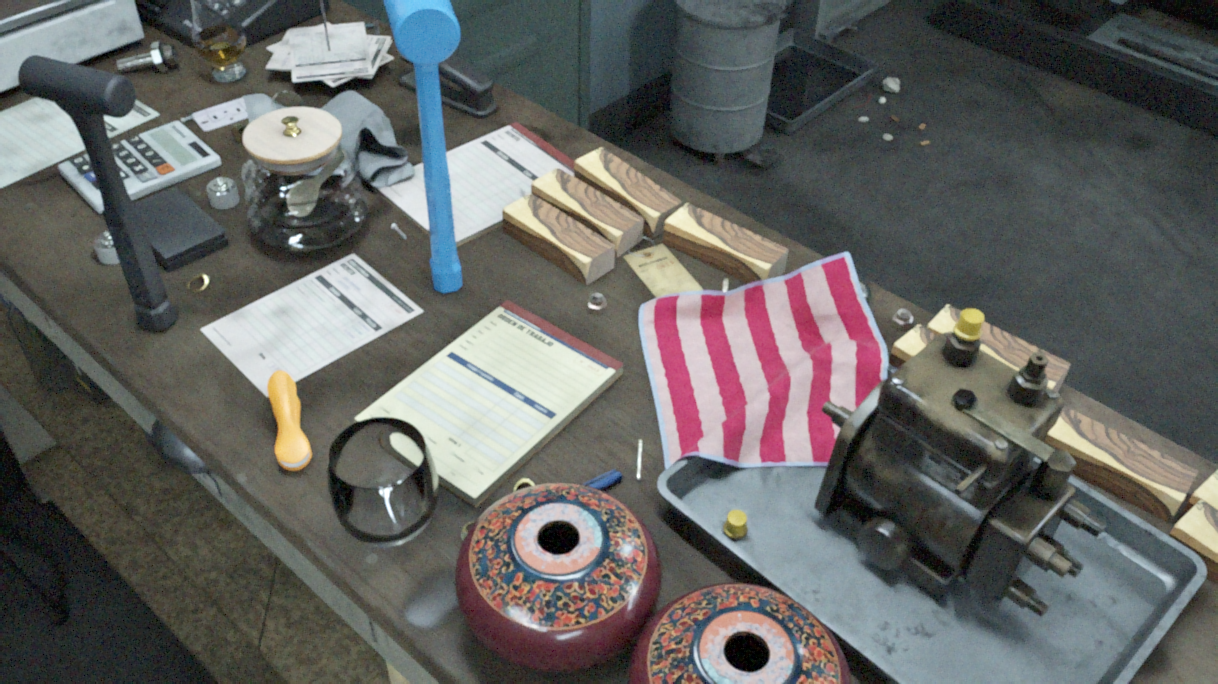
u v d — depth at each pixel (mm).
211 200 1236
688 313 1121
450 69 1376
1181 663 856
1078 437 983
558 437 1007
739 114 2887
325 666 1375
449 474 957
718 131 2915
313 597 1447
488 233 1222
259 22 1499
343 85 1440
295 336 1093
